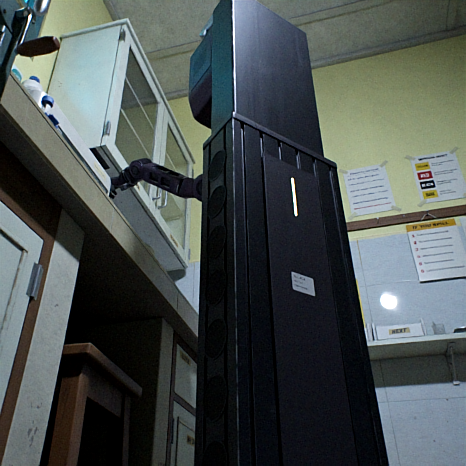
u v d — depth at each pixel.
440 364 1.977
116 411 1.119
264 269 0.767
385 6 2.825
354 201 2.500
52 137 0.867
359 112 2.823
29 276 0.827
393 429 1.895
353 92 2.919
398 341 1.895
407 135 2.646
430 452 1.826
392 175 2.532
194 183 1.518
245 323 0.694
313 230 0.883
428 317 2.088
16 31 0.781
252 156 0.889
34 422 0.787
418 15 2.876
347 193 2.537
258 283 0.746
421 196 2.418
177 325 1.440
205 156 0.962
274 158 0.921
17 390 0.759
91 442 1.245
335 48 3.041
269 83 1.072
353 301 0.854
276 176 0.897
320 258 0.856
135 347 1.357
